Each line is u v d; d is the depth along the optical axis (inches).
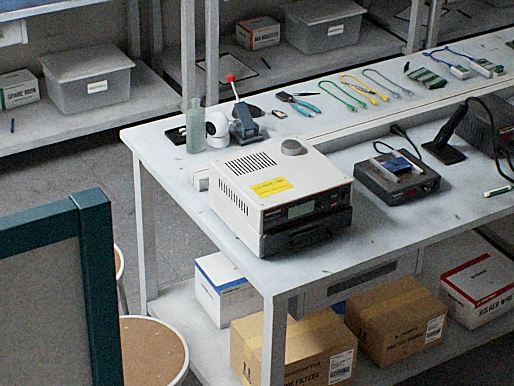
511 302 140.87
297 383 122.80
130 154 189.42
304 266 104.32
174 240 166.59
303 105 133.87
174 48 211.37
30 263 45.56
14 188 178.40
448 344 135.25
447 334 136.96
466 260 151.35
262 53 210.57
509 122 122.35
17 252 44.41
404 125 129.02
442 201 115.49
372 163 118.02
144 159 121.95
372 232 109.86
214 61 185.73
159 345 107.24
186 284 144.48
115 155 188.95
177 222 171.01
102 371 50.83
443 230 110.58
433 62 146.66
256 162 108.92
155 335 108.57
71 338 49.27
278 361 108.57
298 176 106.77
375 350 130.36
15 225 43.77
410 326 129.67
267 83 200.69
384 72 143.39
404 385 139.36
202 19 214.55
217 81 188.49
